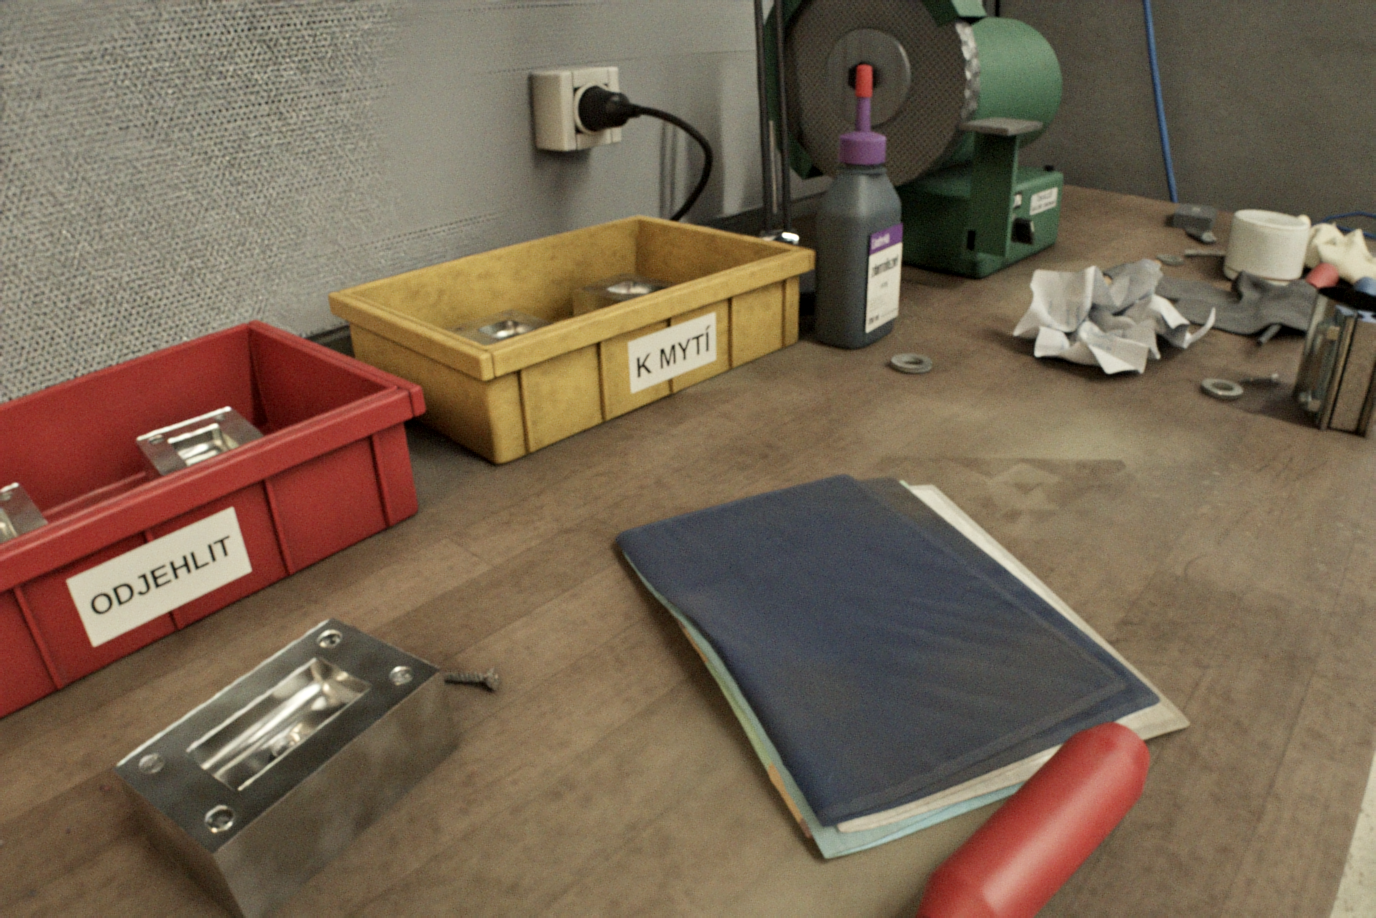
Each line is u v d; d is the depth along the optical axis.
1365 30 1.018
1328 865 0.260
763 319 0.671
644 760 0.326
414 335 0.540
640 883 0.277
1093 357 0.646
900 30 0.735
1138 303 0.681
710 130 0.933
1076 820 0.251
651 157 0.940
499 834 0.295
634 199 0.883
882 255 0.676
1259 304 0.752
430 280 0.663
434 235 0.730
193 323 0.602
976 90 0.724
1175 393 0.611
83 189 0.519
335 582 0.432
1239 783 0.297
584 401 0.568
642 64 0.837
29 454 0.472
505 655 0.381
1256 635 0.371
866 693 0.341
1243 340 0.708
